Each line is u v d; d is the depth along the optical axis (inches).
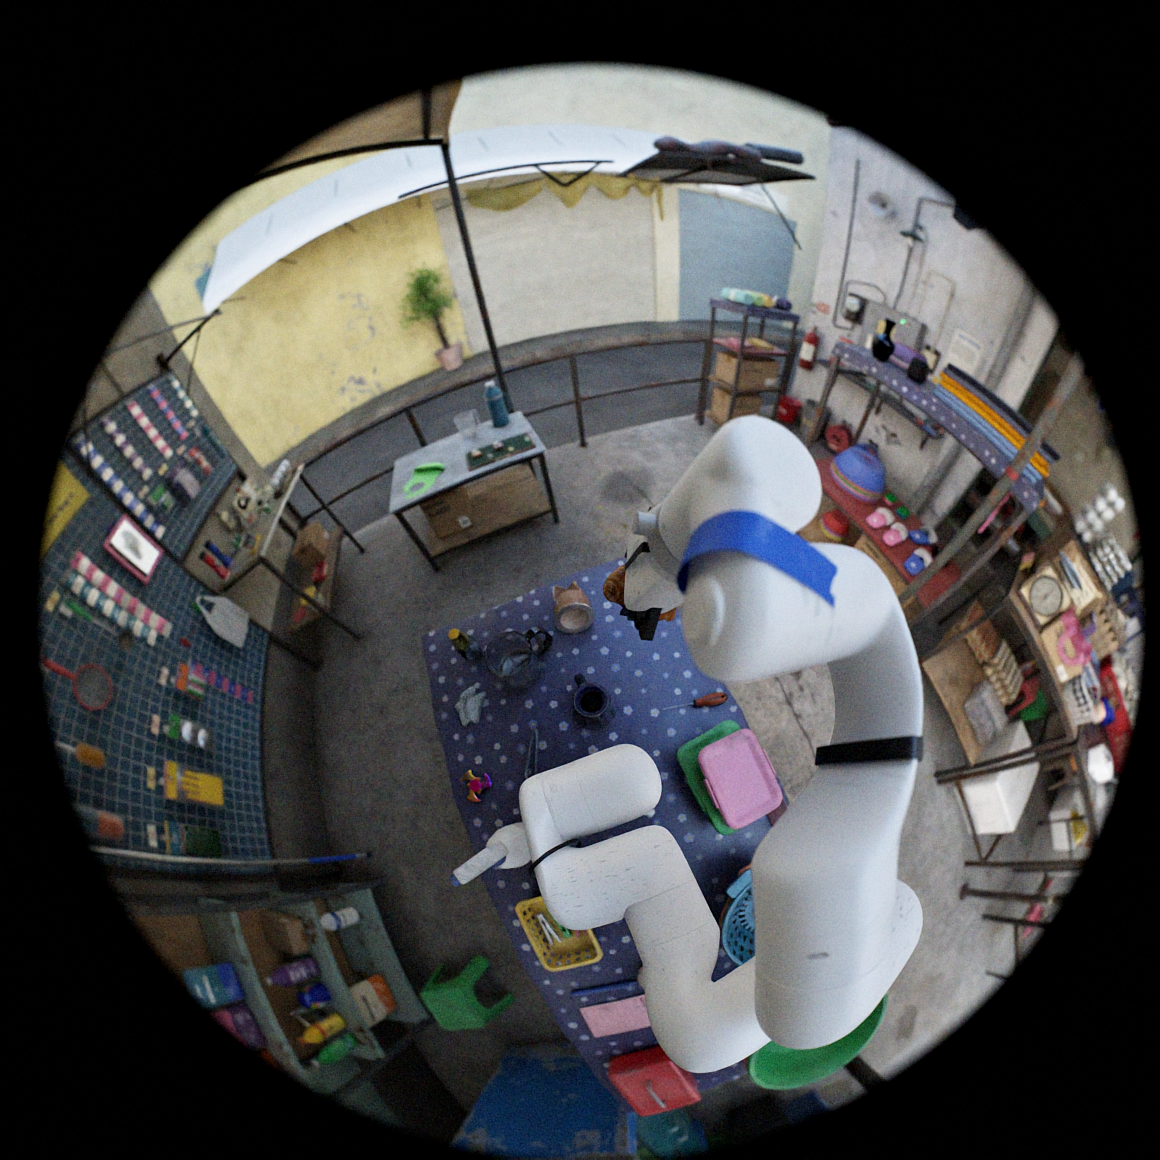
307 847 36.78
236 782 27.88
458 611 69.18
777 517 5.54
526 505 76.52
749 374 74.59
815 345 73.41
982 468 41.38
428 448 68.39
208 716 27.26
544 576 71.71
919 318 33.84
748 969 5.66
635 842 10.81
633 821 21.70
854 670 6.46
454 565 76.29
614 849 10.73
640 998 13.20
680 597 11.46
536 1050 20.20
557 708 26.87
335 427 147.62
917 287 26.97
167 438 19.66
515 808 22.82
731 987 5.02
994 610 23.62
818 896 3.25
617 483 86.07
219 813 21.40
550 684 28.01
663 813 21.78
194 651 27.76
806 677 54.36
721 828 18.31
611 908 8.95
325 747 54.42
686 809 21.73
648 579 11.36
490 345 58.08
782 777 46.04
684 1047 3.34
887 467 76.26
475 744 25.71
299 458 136.31
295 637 60.76
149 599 18.85
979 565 24.96
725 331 174.60
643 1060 8.47
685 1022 4.18
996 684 32.20
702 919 8.06
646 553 10.74
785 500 5.43
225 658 35.18
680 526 8.06
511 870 20.16
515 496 78.86
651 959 7.21
